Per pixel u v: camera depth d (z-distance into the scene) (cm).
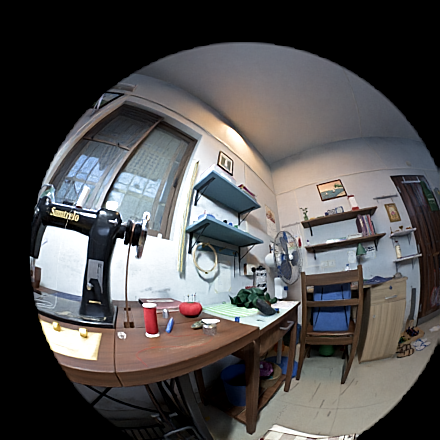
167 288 52.0
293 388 54.0
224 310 53.7
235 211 101.8
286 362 86.6
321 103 63.0
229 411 29.9
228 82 51.4
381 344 42.9
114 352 6.8
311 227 153.6
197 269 67.3
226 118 114.3
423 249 40.3
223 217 89.5
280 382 52.1
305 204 161.7
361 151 96.2
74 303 9.7
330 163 135.8
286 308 53.4
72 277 16.1
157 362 8.7
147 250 46.7
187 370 10.4
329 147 133.9
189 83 41.4
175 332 18.3
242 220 100.9
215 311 51.3
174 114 51.7
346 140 110.1
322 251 141.1
